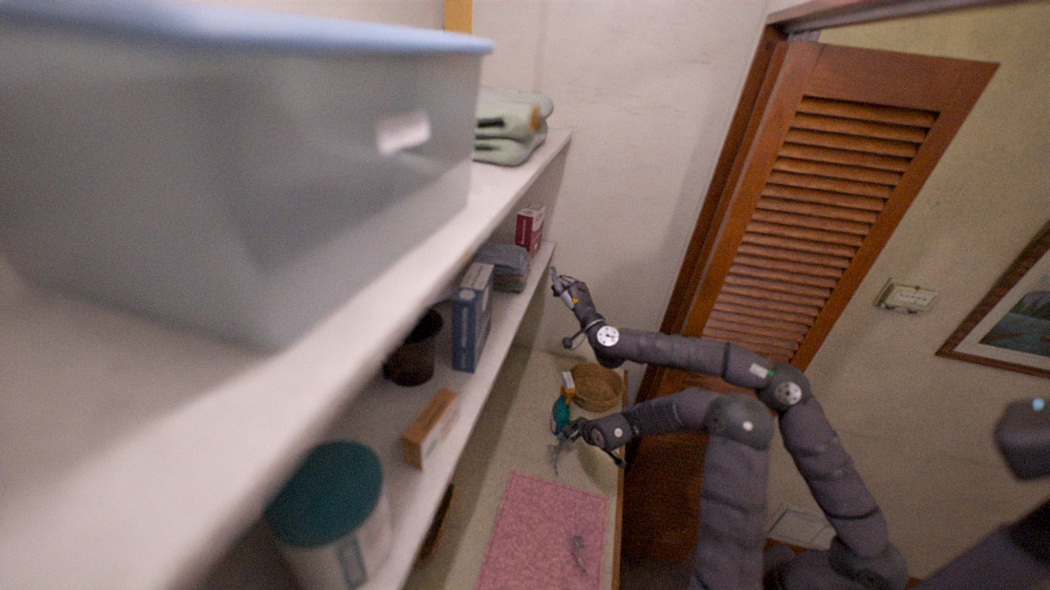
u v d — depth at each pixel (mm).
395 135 343
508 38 1092
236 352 287
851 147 859
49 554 174
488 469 1154
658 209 1234
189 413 241
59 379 252
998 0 351
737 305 1107
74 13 159
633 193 1227
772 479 1703
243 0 558
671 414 811
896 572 716
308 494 436
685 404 745
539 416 1336
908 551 1737
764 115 862
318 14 689
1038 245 1034
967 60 756
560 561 964
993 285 1130
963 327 1190
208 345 290
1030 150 963
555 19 1045
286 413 247
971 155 993
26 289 322
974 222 1064
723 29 978
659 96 1080
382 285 379
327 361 288
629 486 1570
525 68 1120
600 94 1110
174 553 179
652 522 1684
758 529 603
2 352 266
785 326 1114
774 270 1040
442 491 590
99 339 284
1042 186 992
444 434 652
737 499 606
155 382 257
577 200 1278
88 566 172
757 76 936
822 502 771
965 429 1378
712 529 616
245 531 518
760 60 919
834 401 1439
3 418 226
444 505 1049
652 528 1714
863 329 1280
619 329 900
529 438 1258
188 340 292
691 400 736
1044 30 857
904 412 1398
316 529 407
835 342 1324
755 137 889
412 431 594
